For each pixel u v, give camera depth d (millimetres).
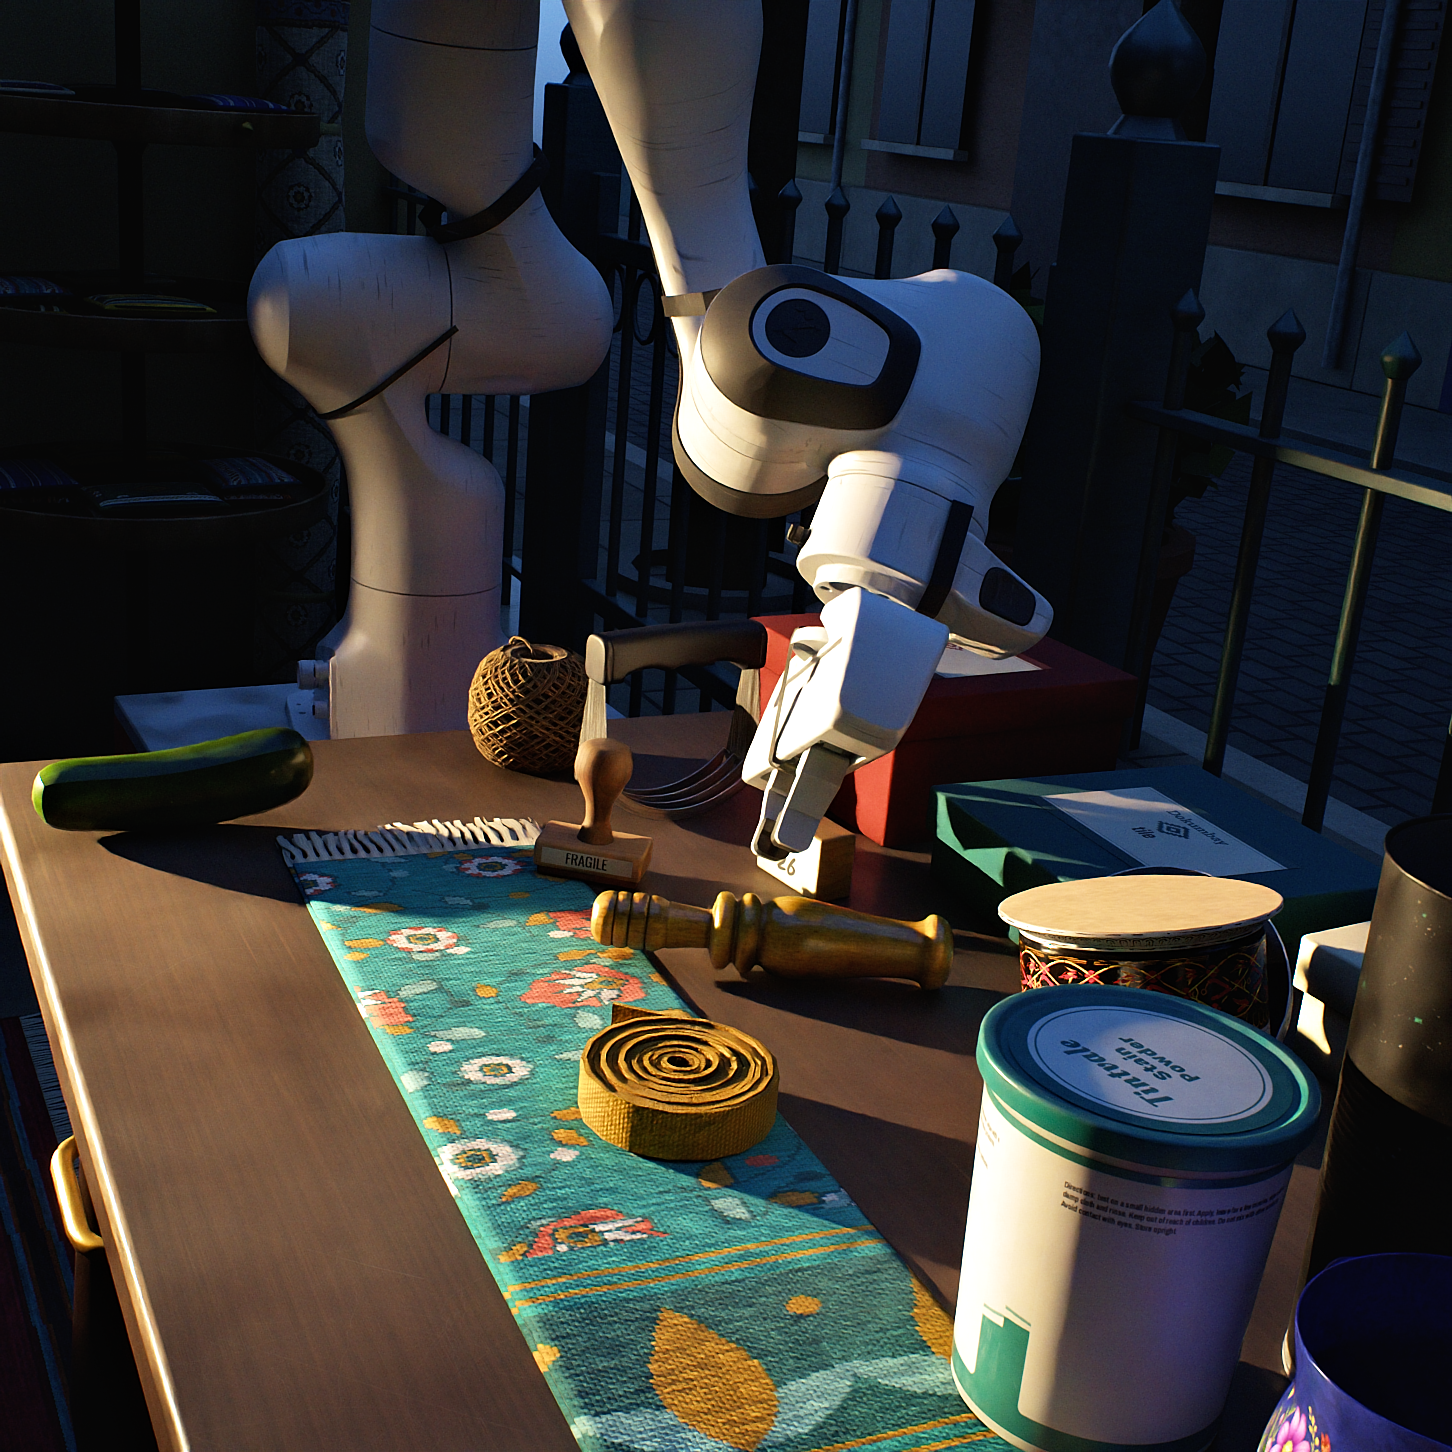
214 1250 688
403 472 1318
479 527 1353
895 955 920
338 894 981
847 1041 880
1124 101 1370
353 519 1360
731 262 1088
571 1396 622
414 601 1350
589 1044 803
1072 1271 587
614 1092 766
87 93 2604
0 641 3095
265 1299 664
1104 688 1149
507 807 1126
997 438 971
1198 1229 576
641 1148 764
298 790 1056
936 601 948
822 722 873
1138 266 1371
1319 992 873
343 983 895
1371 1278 531
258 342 1290
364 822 1086
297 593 3118
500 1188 734
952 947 922
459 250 1302
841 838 1022
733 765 1227
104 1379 1198
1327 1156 650
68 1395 1751
